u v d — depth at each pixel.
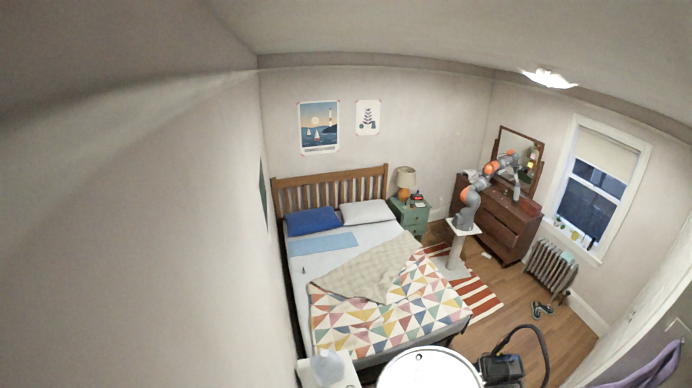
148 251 0.161
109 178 0.119
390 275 2.129
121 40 0.120
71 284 0.069
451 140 3.356
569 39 0.394
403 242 2.556
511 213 2.657
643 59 0.264
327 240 2.604
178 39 0.241
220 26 0.489
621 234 1.625
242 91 0.939
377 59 2.517
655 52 0.196
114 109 0.102
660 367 0.369
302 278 2.137
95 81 0.098
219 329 0.286
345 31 0.904
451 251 2.866
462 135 3.380
